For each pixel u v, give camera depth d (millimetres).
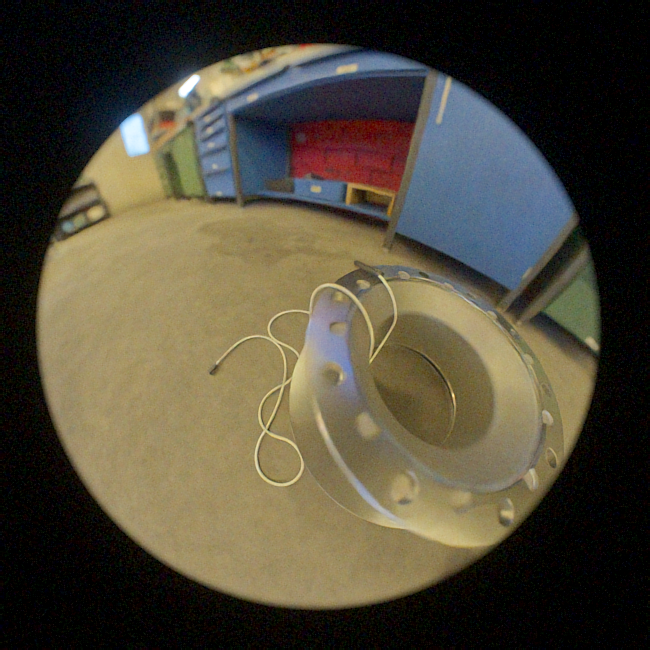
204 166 1102
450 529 62
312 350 156
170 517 140
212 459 214
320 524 170
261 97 516
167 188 1861
